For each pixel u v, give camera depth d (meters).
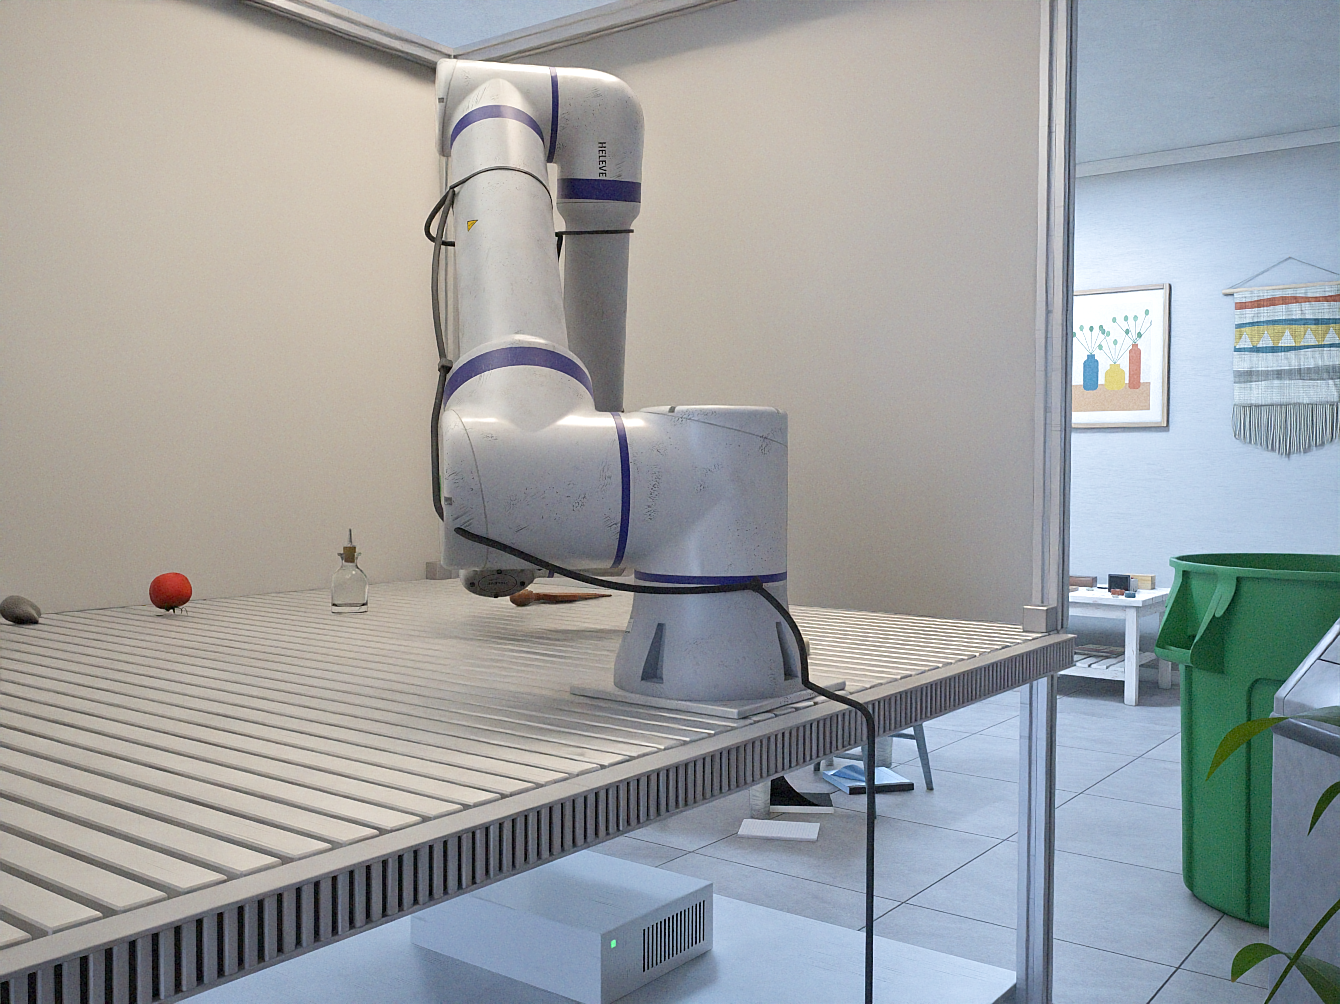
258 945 0.685
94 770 0.943
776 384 2.106
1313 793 1.759
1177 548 5.692
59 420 1.920
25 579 1.884
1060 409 1.773
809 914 2.736
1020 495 1.852
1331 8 3.892
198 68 2.096
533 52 2.410
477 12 3.967
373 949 1.933
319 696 1.245
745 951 1.933
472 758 0.983
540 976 1.790
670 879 1.951
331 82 2.315
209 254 2.120
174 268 2.069
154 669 1.400
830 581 2.051
